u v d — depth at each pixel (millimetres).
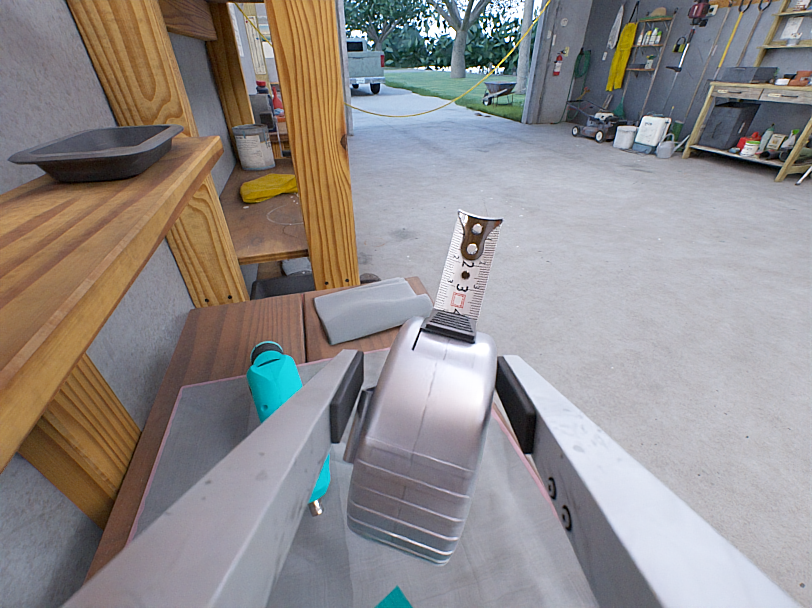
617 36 6065
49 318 117
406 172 4487
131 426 339
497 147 5605
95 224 186
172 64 464
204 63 1041
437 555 81
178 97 477
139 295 468
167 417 363
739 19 4398
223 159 1089
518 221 3099
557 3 6374
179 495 297
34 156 223
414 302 477
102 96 455
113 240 168
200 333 474
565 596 236
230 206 887
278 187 956
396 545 85
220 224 582
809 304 2015
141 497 297
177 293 590
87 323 132
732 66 4600
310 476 63
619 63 6016
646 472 52
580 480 51
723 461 1255
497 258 2542
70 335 123
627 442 1323
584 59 6872
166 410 370
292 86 502
